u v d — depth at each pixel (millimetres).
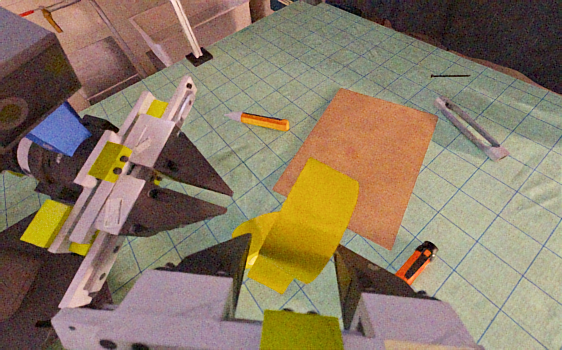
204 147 481
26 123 139
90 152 174
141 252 375
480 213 351
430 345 91
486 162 395
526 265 309
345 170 411
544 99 453
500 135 420
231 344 83
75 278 161
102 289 316
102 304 307
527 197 356
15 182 485
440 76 513
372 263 145
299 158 435
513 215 344
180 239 379
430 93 494
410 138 433
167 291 100
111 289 349
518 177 375
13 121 130
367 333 98
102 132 192
